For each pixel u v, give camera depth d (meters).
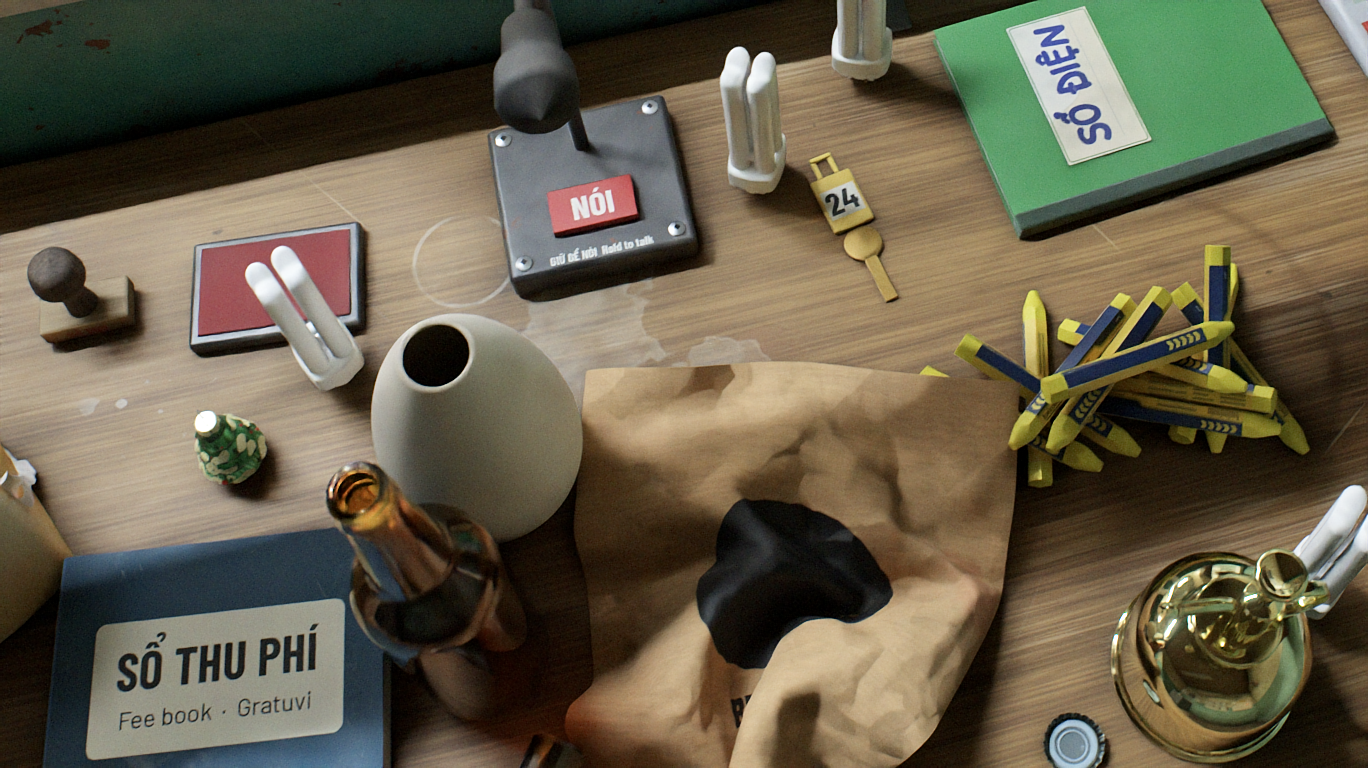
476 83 1.054
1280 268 0.990
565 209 0.973
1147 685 0.799
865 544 0.878
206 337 0.939
